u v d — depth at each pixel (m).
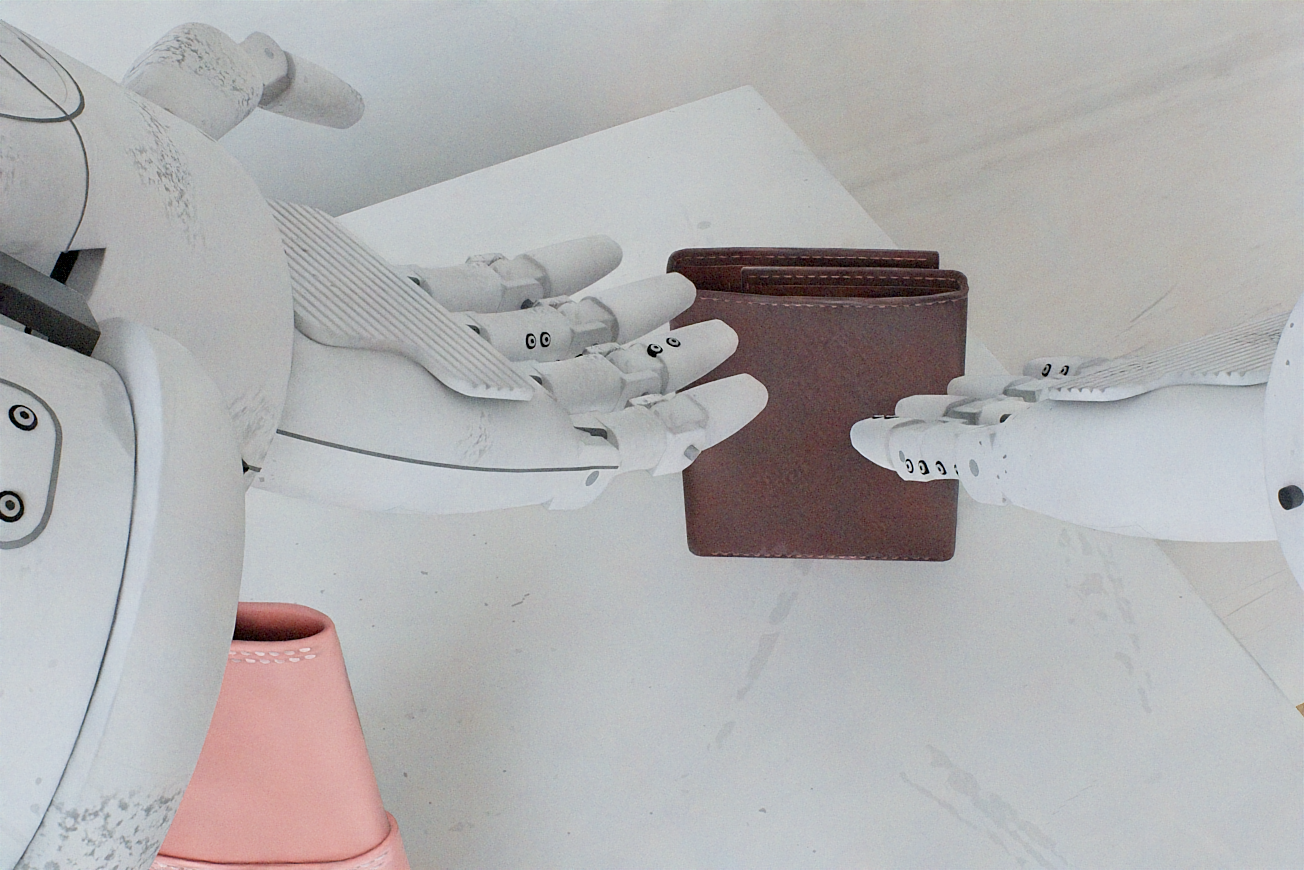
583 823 0.571
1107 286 1.225
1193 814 0.555
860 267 0.569
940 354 0.572
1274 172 1.226
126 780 0.214
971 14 1.044
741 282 0.576
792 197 0.771
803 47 1.012
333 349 0.363
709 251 0.579
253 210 0.329
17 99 0.270
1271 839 0.547
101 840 0.214
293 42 0.890
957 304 0.560
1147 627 0.606
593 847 0.565
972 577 0.627
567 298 0.488
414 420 0.372
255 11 0.872
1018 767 0.573
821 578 0.631
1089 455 0.401
